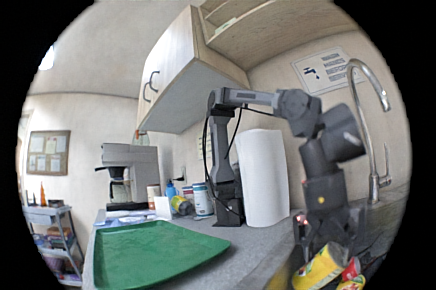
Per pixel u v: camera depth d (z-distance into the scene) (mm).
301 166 423
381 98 74
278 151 384
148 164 938
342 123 113
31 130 451
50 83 543
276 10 214
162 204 585
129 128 1637
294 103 173
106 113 1405
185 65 374
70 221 778
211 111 406
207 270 178
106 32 534
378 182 160
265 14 243
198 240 301
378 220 124
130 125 1652
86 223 976
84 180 1094
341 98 293
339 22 134
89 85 1076
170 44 509
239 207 409
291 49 397
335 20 138
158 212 613
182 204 611
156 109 611
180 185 981
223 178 434
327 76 313
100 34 514
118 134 1513
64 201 825
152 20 639
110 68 1008
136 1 364
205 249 254
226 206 407
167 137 1145
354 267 79
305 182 163
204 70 412
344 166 305
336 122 123
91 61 759
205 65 388
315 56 326
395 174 130
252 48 423
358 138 91
